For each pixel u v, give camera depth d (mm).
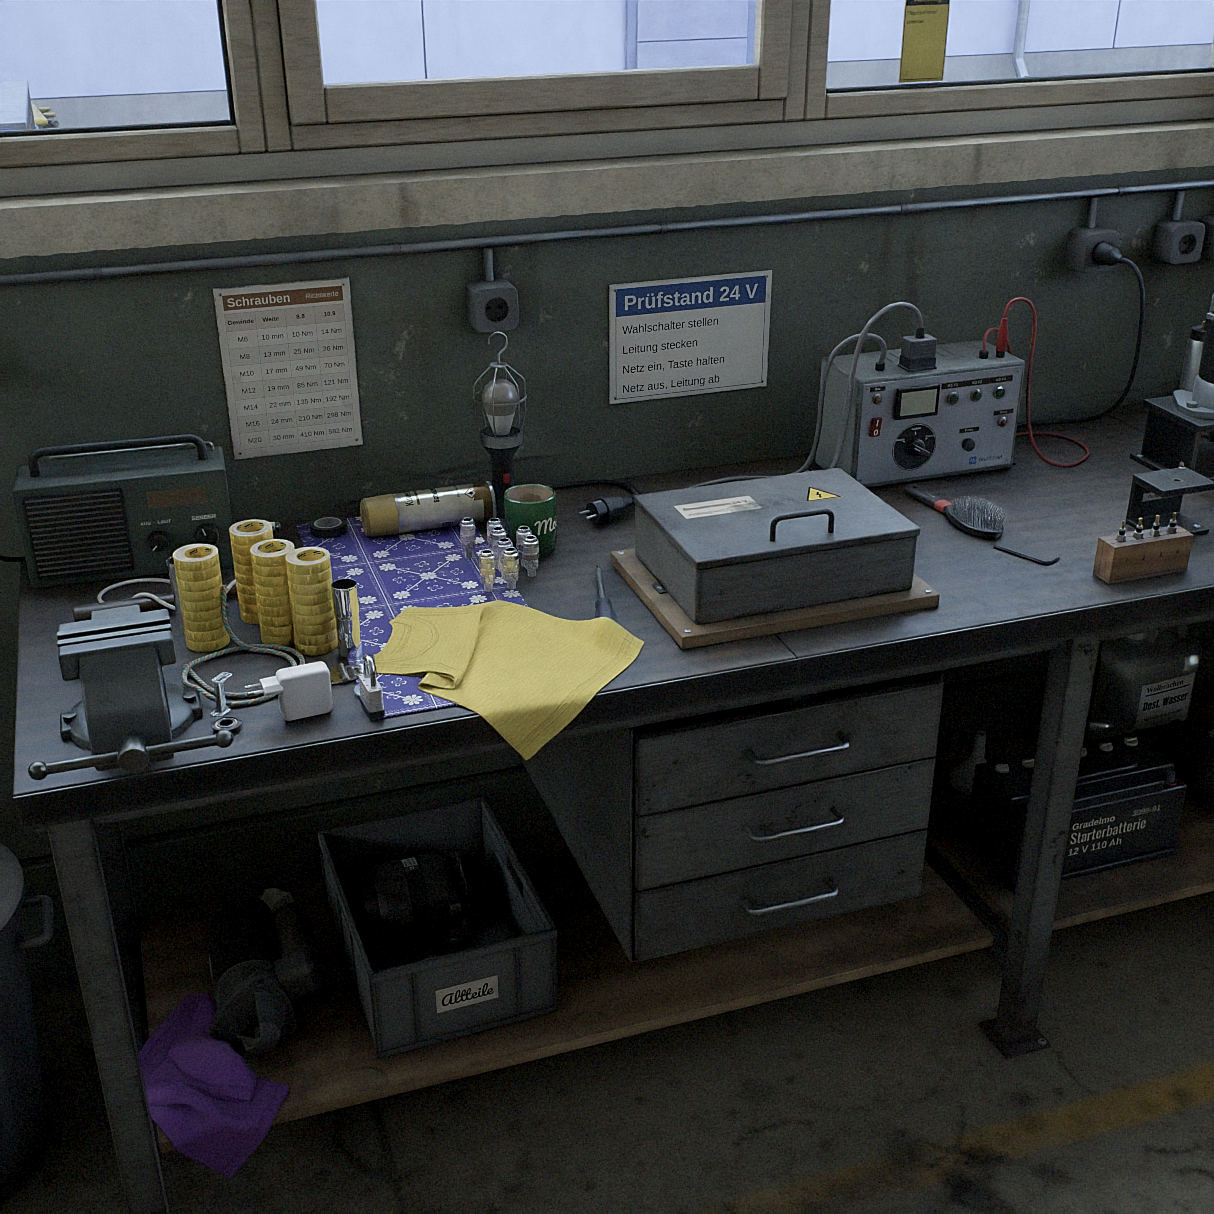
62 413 2270
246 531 2073
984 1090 2468
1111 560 2174
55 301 2197
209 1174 2316
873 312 2664
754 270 2551
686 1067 2518
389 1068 2269
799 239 2554
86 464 2204
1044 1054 2543
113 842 2474
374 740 1825
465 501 2349
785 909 2228
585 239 2426
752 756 2056
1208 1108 2432
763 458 2719
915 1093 2463
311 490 2456
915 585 2142
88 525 2164
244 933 2383
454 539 2338
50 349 2224
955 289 2700
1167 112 2780
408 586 2185
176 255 2226
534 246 2403
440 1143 2370
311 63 2224
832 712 2093
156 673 1676
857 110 2562
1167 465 2582
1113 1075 2498
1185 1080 2488
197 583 1963
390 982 2229
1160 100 2764
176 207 2197
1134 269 2620
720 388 2622
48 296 2191
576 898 2641
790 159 2485
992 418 2541
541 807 2893
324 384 2381
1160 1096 2455
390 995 2240
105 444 2168
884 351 2456
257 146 2264
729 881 2166
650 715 1947
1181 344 2924
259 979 2284
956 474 2570
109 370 2265
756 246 2533
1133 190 2712
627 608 2124
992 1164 2328
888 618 2092
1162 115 2779
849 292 2630
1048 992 2683
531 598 2154
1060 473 2590
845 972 2462
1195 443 2508
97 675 1659
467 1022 2319
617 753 2084
